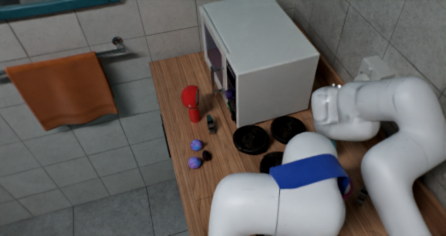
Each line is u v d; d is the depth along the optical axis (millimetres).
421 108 562
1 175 1568
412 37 815
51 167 1629
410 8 800
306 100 1093
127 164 1785
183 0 1214
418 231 527
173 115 1139
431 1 739
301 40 999
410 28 814
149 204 1905
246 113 1038
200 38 1352
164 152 1806
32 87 1202
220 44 999
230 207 436
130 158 1757
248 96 985
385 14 885
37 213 1855
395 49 881
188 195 942
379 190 551
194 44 1364
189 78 1260
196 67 1301
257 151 989
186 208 916
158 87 1230
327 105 767
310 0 1248
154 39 1293
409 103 566
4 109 1319
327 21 1169
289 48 975
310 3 1253
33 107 1260
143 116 1568
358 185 955
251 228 439
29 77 1169
